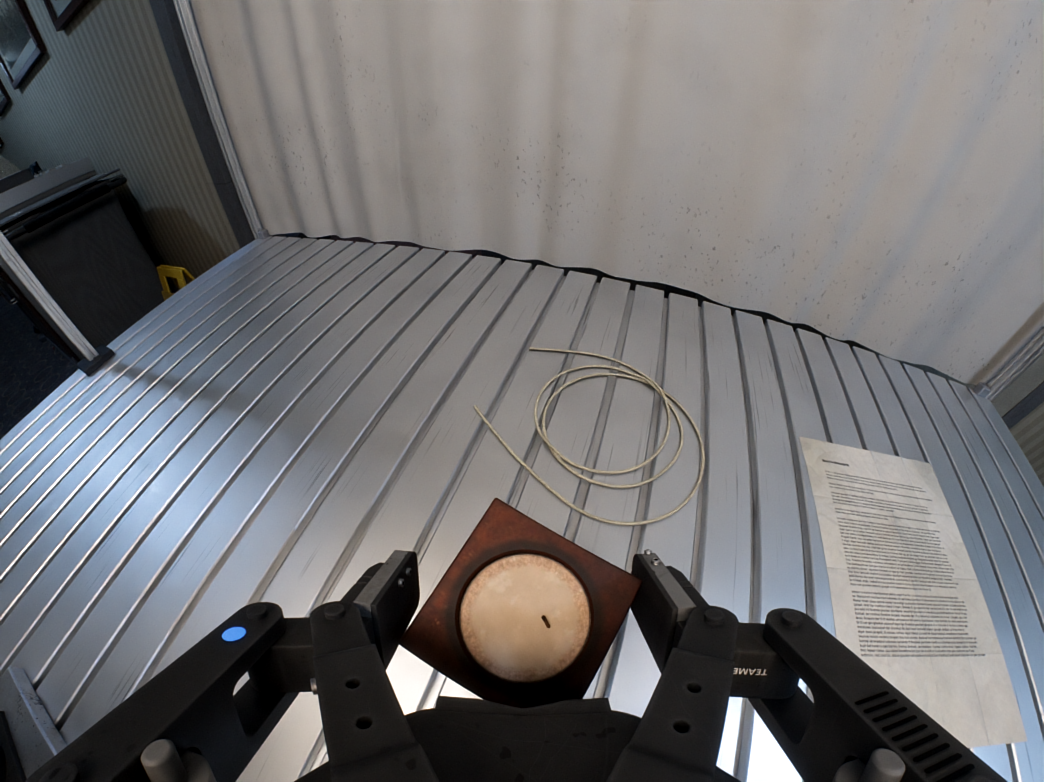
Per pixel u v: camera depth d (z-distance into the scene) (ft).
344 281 1.790
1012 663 0.504
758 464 1.051
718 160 1.276
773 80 0.969
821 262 1.350
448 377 1.302
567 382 1.292
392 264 1.902
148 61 1.957
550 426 1.159
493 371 1.325
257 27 1.253
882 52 0.740
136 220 3.802
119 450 1.007
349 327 1.509
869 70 0.800
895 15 0.643
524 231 1.798
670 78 1.097
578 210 1.639
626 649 0.712
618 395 1.253
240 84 1.542
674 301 1.678
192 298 1.767
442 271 1.832
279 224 2.295
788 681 0.195
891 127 0.879
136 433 1.069
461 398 1.235
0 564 0.623
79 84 2.248
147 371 1.336
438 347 1.414
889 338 1.409
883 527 0.861
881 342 1.446
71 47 1.903
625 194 1.503
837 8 0.700
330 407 1.196
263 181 2.040
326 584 0.799
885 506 0.910
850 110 0.920
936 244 1.051
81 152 3.093
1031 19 0.427
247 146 1.847
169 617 0.664
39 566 0.659
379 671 0.166
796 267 1.438
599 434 1.187
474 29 1.171
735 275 1.557
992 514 0.830
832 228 1.233
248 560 0.808
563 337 1.464
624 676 0.670
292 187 1.996
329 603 0.249
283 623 0.222
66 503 0.833
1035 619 0.559
